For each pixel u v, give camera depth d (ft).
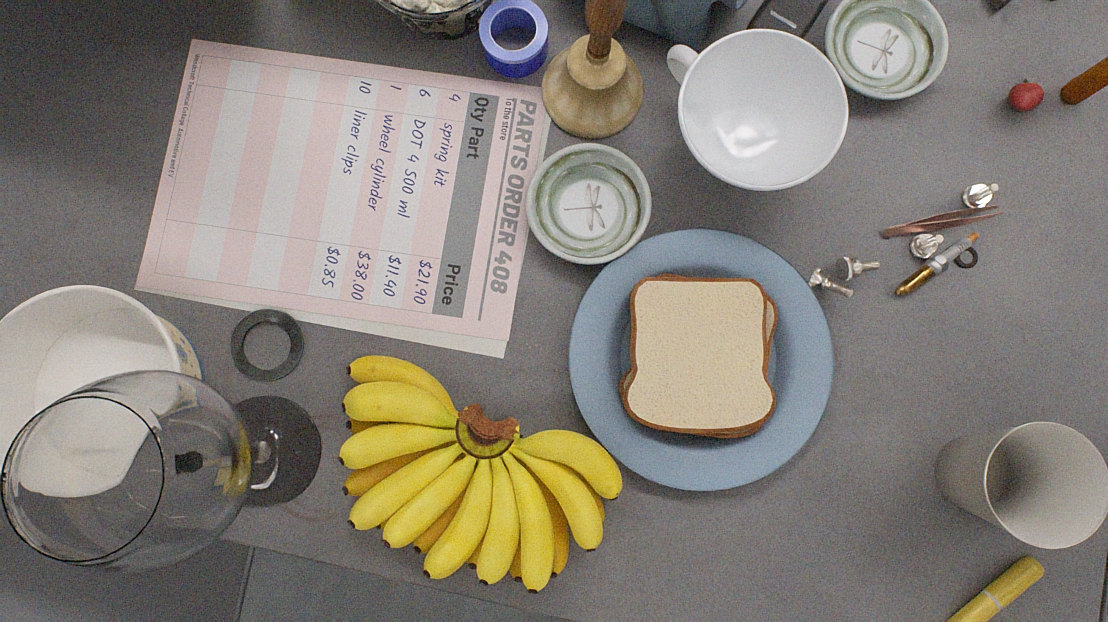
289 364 1.892
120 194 1.962
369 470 1.789
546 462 1.741
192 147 1.974
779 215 1.949
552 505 1.797
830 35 1.932
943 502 1.854
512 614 4.117
